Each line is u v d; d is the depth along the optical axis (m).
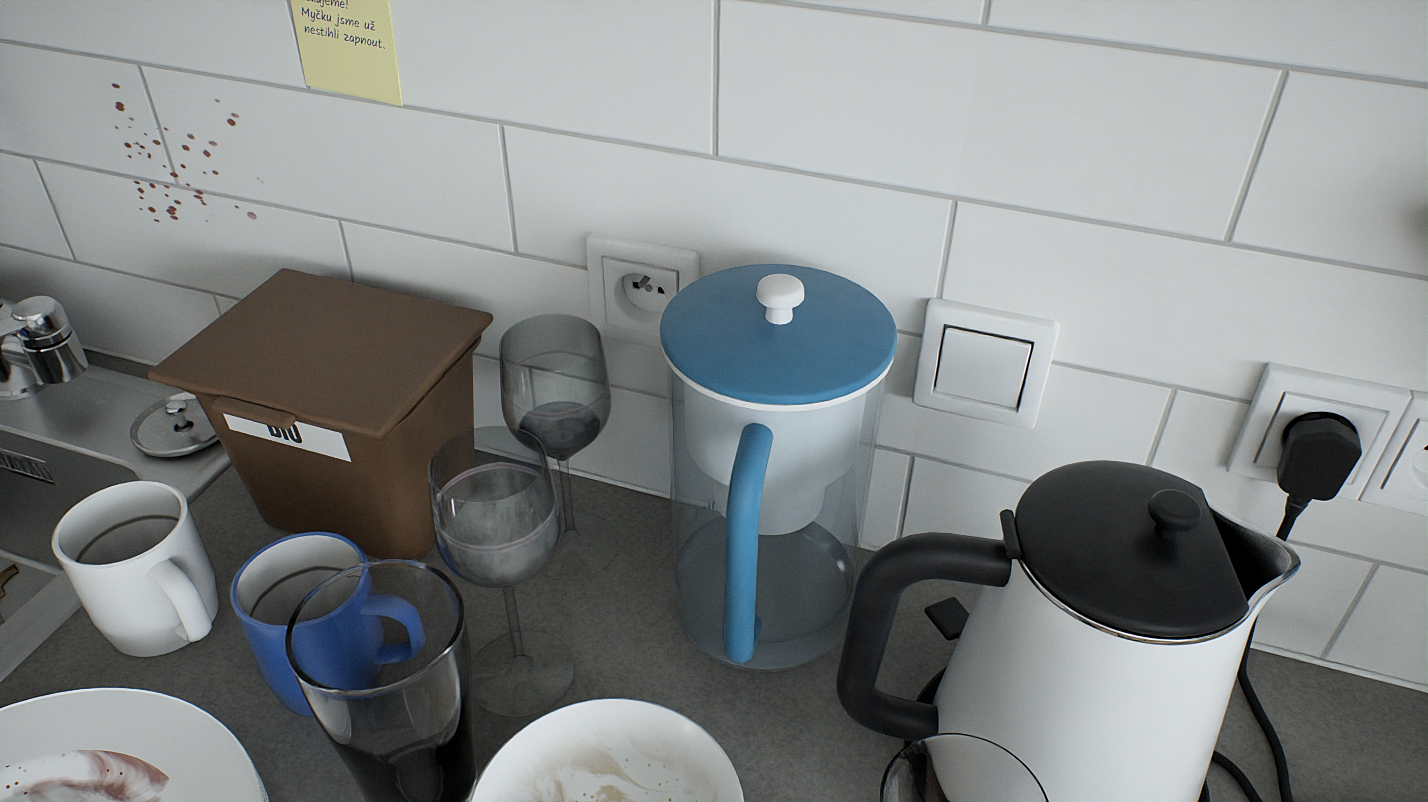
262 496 0.796
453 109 0.710
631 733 0.634
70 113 0.835
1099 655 0.497
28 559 1.024
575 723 0.628
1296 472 0.623
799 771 0.667
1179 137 0.564
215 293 0.903
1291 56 0.523
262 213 0.828
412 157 0.745
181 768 0.624
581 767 0.636
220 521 0.833
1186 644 0.484
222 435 0.758
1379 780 0.665
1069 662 0.508
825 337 0.603
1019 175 0.605
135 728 0.643
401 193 0.768
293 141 0.774
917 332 0.690
